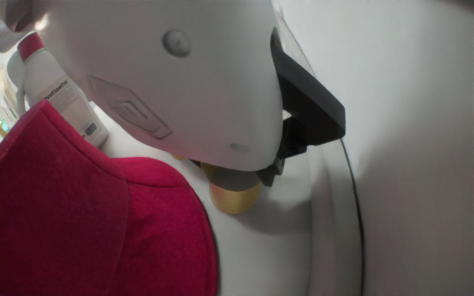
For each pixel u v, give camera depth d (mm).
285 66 50
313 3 121
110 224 83
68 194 64
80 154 92
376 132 56
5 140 79
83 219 67
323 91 56
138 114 56
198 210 146
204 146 60
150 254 91
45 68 169
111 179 111
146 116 57
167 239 106
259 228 127
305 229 115
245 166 64
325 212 81
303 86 51
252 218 136
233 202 130
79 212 66
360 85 69
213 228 137
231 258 113
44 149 59
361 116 71
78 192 72
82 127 251
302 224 119
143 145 259
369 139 63
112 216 87
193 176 188
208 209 153
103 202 87
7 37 116
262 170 101
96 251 65
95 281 54
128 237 90
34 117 58
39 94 168
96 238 69
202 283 92
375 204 52
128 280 70
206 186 174
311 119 59
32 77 151
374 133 58
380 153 52
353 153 83
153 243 98
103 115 432
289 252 105
